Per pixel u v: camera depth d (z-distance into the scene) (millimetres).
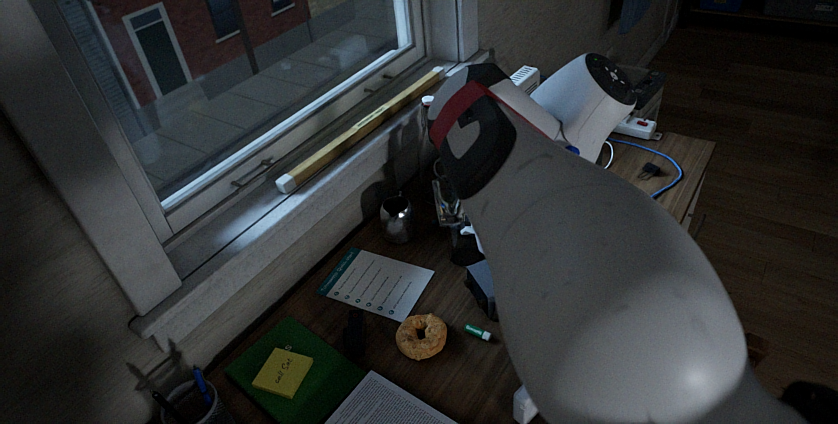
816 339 1711
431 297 1028
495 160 343
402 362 922
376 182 1237
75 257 706
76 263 710
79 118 642
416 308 1011
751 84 2964
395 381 894
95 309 752
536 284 235
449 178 380
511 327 246
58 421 757
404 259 1115
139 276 775
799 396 231
